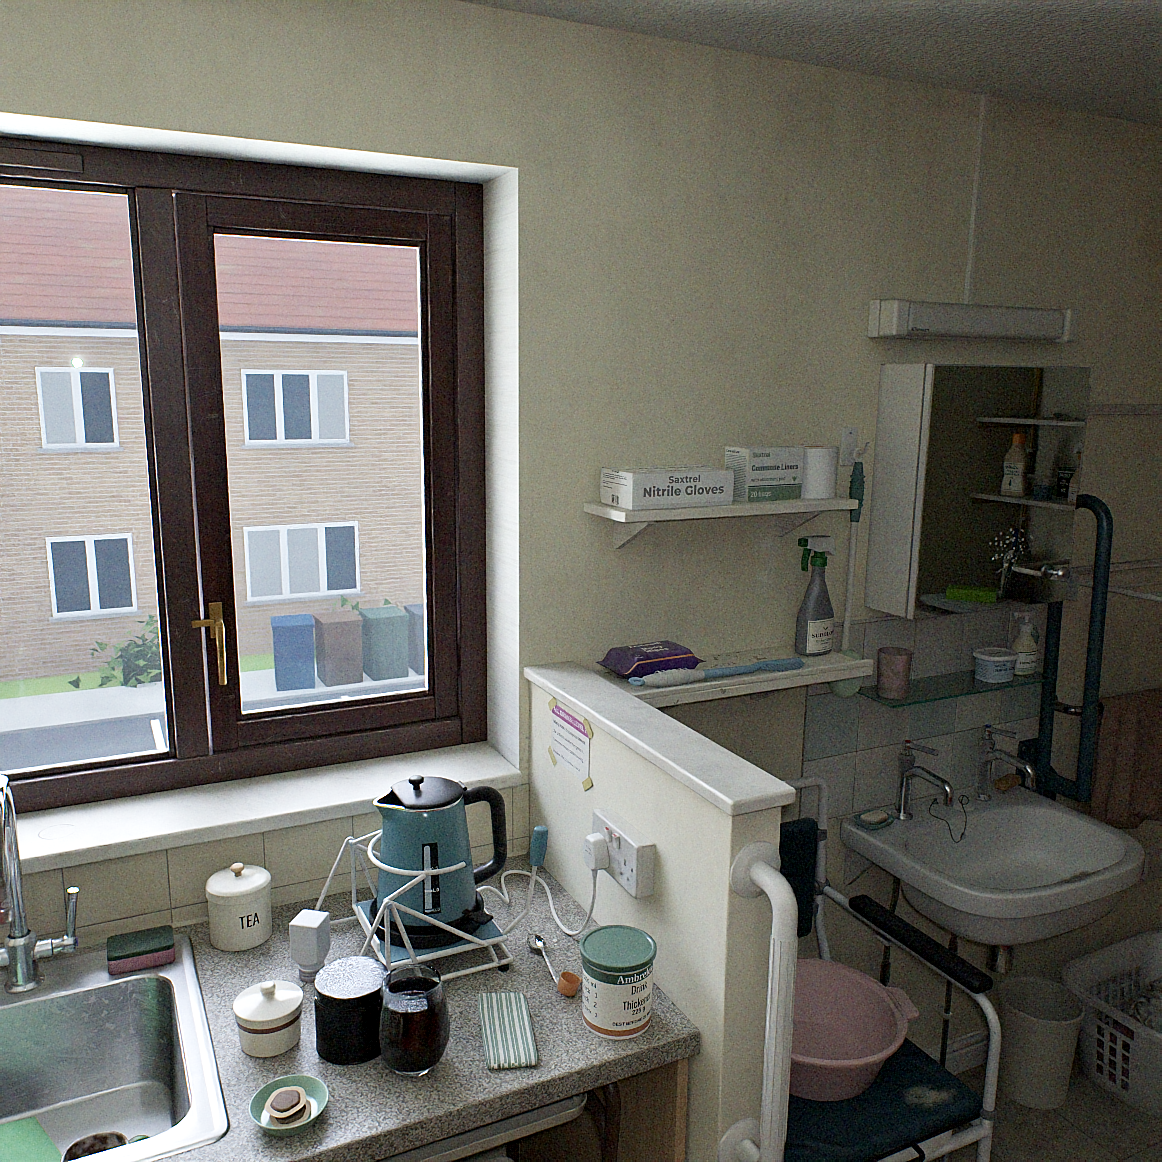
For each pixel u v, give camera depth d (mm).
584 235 1771
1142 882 2874
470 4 1613
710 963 1381
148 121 1447
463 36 1618
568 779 1757
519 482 1803
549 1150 1901
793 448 1911
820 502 1909
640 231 1817
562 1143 1840
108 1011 1513
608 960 1383
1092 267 2334
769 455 1888
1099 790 2552
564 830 1790
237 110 1495
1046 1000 2621
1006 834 2368
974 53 1835
